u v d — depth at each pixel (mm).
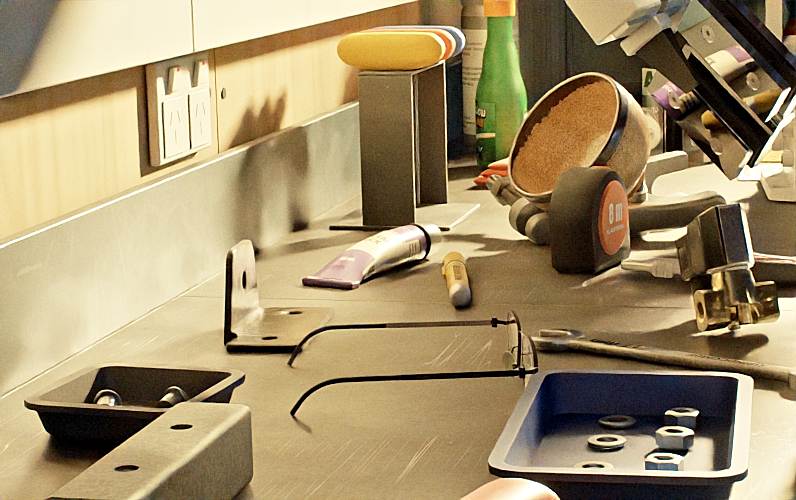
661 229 1640
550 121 1656
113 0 1273
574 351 1248
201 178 1503
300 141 1755
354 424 1087
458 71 2397
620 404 1082
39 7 1163
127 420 1052
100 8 1253
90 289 1296
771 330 1293
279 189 1697
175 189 1448
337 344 1286
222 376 1125
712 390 1073
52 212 1276
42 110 1259
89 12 1236
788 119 1411
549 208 1592
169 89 1448
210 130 1542
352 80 1987
